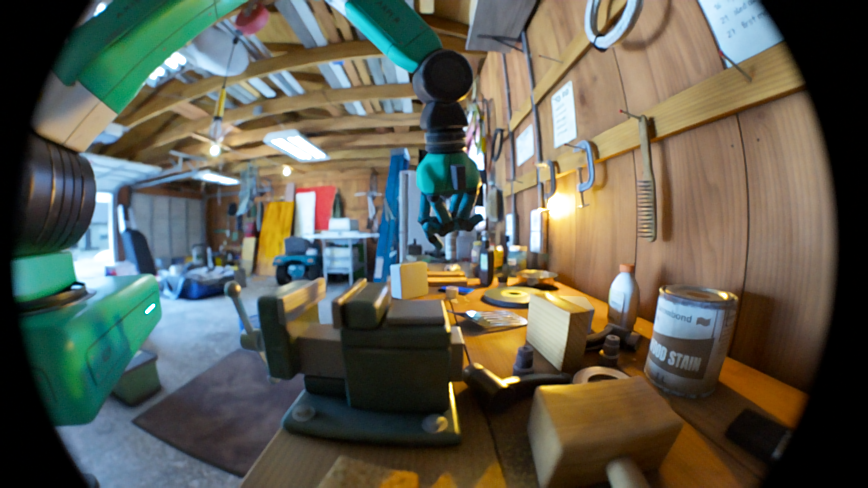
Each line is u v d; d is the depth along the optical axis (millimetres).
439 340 212
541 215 966
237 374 1548
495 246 1083
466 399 263
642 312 448
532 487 135
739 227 217
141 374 961
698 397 168
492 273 840
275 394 1409
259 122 4915
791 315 118
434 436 188
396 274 697
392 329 216
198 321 2432
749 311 191
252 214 6219
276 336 210
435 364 214
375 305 213
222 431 953
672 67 292
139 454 556
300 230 6208
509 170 1431
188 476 595
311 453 170
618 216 543
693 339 182
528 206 1170
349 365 215
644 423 120
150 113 1696
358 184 6239
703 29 190
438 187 337
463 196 370
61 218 88
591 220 667
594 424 135
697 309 182
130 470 445
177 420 898
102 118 114
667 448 108
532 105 990
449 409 224
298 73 3086
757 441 68
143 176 2982
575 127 704
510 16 843
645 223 390
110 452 453
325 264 4386
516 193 1332
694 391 172
